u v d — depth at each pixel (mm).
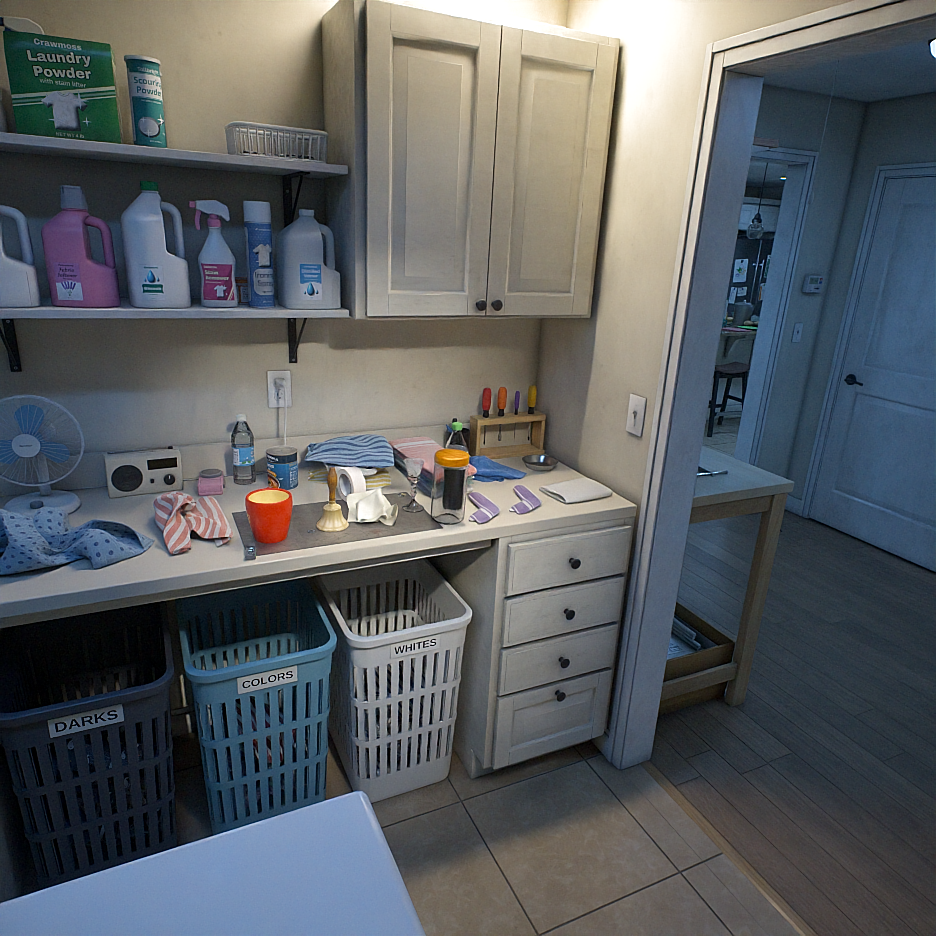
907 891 1893
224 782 1819
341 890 342
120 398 1928
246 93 1832
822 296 4188
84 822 1683
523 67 1802
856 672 2853
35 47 1456
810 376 4339
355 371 2197
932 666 2925
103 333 1861
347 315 1858
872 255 3913
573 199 1979
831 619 3251
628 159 1943
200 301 1873
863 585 3600
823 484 4330
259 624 2201
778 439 4420
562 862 1918
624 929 1743
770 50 1490
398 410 2304
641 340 1965
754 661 2890
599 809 2100
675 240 1807
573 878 1872
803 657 2937
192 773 2160
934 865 1979
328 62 1833
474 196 1844
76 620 1956
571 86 1868
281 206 1953
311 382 2147
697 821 2073
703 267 1762
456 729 2270
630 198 1951
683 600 3351
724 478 2342
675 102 1763
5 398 1671
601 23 1995
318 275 1806
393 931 324
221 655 2174
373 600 2358
